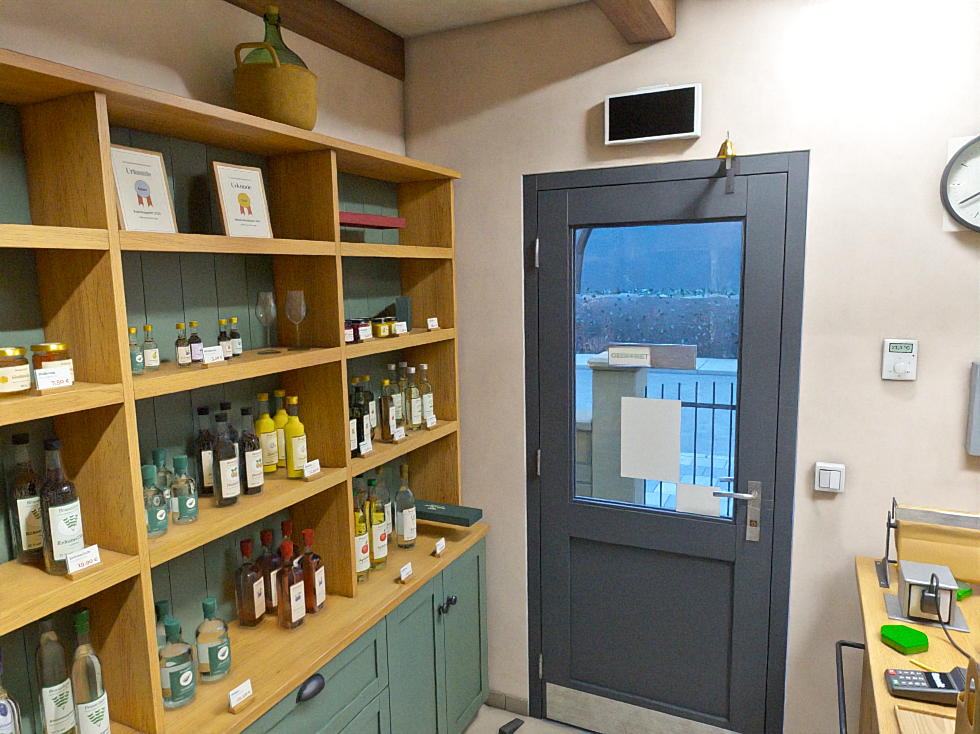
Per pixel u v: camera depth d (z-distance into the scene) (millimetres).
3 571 1322
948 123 1873
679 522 2357
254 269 1937
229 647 1654
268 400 2010
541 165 2402
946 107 1871
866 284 2012
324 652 1752
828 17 1963
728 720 2386
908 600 1680
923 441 2002
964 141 1850
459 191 2556
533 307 2490
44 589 1241
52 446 1281
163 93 1354
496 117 2452
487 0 2229
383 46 2456
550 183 2398
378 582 2147
